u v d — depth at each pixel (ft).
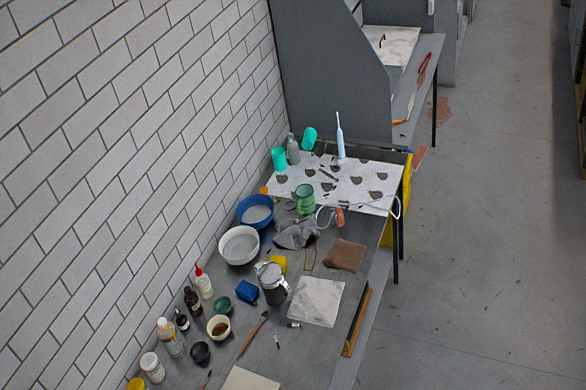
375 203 7.325
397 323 9.160
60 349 4.620
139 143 5.371
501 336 8.564
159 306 6.098
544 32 16.576
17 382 4.151
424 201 11.406
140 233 5.588
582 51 12.761
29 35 3.852
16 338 4.106
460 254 10.094
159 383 5.654
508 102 13.772
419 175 12.095
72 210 4.583
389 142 8.327
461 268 9.829
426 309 9.273
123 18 4.854
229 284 6.638
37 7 3.878
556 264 9.464
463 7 17.600
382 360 8.654
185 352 5.943
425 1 10.744
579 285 9.005
